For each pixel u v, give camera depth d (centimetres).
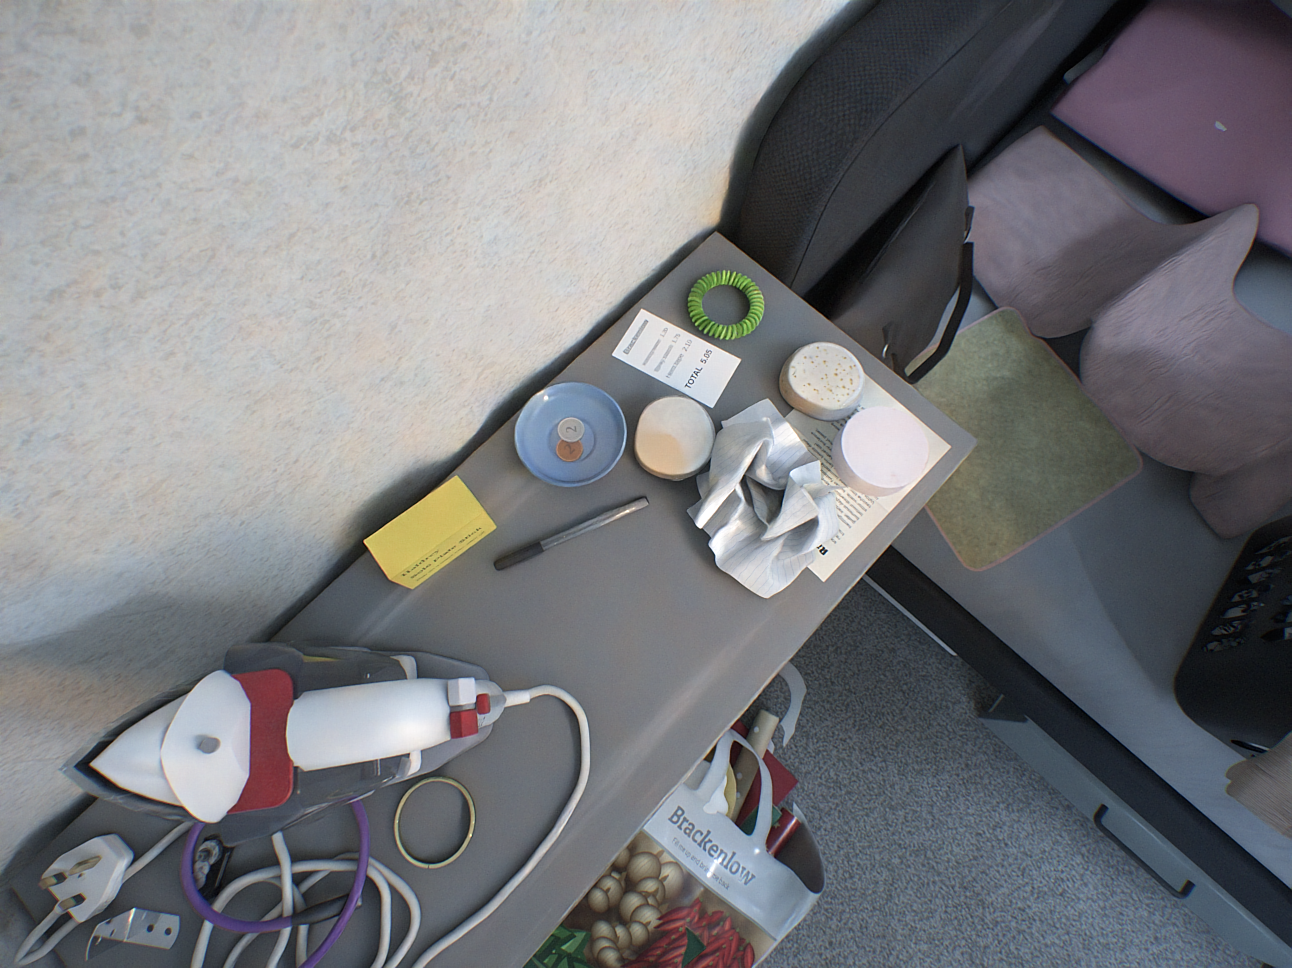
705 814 106.5
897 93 54.9
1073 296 94.9
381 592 58.2
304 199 31.1
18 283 24.3
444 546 54.7
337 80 28.2
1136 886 120.2
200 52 23.6
